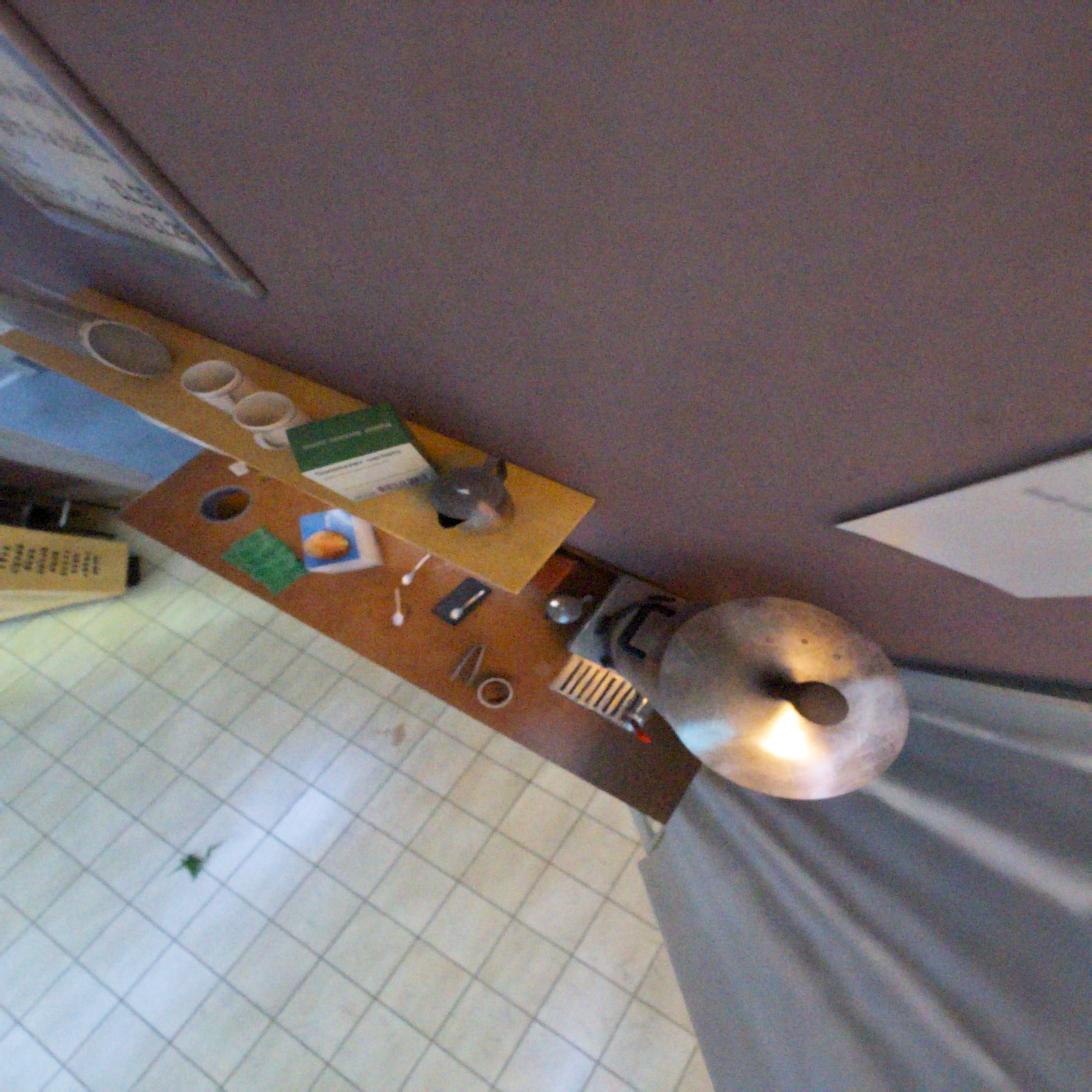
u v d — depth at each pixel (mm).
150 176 224
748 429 207
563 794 1453
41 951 1320
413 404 417
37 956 1315
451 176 147
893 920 401
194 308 447
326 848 1408
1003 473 161
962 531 203
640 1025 1221
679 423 230
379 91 130
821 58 83
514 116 119
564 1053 1202
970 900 366
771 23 81
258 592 862
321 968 1287
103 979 1290
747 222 117
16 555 1358
